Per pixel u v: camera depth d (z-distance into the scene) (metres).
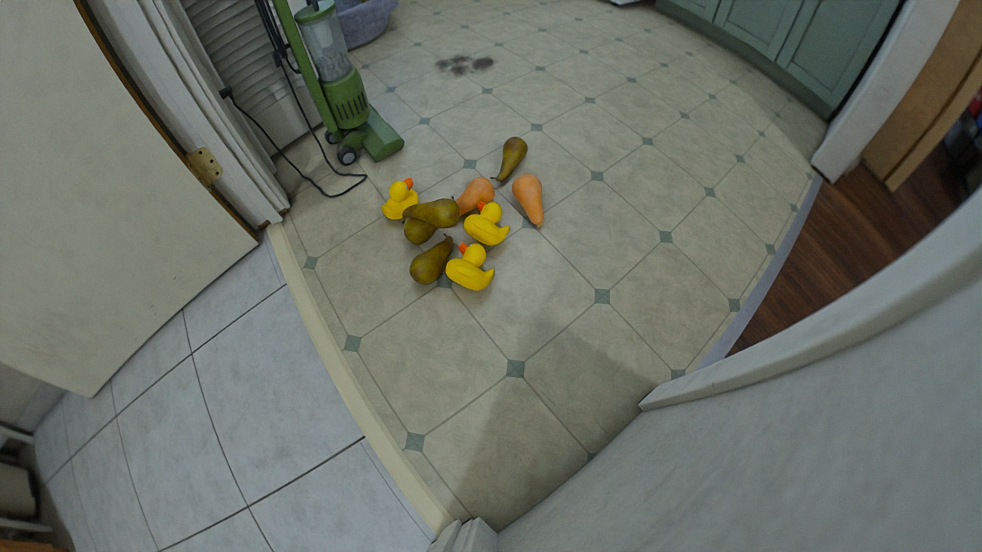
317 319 0.666
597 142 0.913
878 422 0.089
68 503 0.300
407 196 0.764
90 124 0.294
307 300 0.688
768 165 0.883
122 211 0.425
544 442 0.549
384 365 0.625
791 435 0.156
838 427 0.118
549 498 0.476
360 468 0.523
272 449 0.527
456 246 0.755
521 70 1.100
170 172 0.476
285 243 0.763
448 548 0.341
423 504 0.489
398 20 1.371
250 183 0.668
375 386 0.604
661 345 0.629
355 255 0.748
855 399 0.120
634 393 0.585
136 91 0.385
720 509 0.155
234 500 0.460
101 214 0.387
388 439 0.549
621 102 1.010
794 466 0.129
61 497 0.298
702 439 0.273
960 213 0.080
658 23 1.365
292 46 0.591
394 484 0.511
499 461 0.534
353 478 0.512
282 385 0.597
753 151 0.912
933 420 0.052
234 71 0.666
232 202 0.678
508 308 0.681
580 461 0.528
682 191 0.825
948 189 0.890
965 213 0.075
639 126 0.951
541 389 0.599
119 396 0.532
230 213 0.652
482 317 0.673
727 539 0.123
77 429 0.446
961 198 0.861
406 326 0.665
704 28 1.327
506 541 0.395
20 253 0.239
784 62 1.029
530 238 0.761
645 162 0.875
